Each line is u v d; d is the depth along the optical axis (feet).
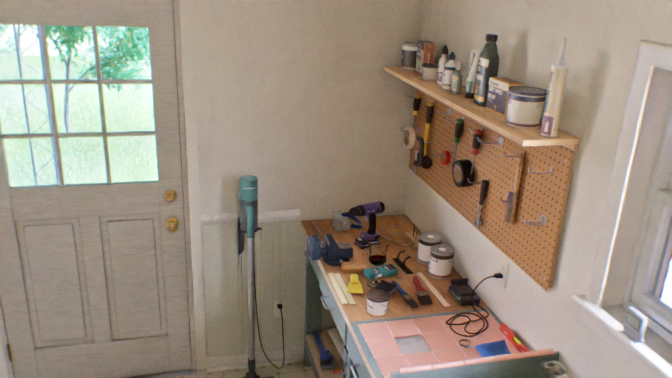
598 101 6.002
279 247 11.042
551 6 6.673
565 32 6.456
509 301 7.864
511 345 7.573
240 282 11.095
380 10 9.992
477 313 8.238
